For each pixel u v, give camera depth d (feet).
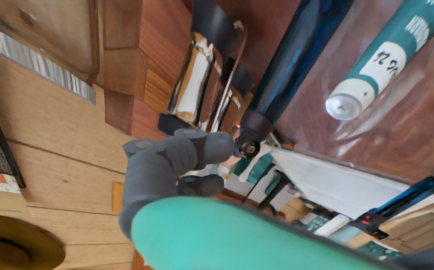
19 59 0.461
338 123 0.721
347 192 1.889
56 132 0.929
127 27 0.559
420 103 0.471
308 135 0.943
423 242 7.265
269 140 1.209
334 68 0.492
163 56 0.592
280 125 0.987
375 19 0.348
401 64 0.315
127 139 1.133
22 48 0.447
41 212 1.241
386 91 0.484
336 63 0.475
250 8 0.443
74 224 1.466
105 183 1.305
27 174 1.016
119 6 0.556
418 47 0.300
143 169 0.189
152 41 0.551
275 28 0.462
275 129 1.070
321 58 0.482
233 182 2.121
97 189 1.312
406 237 7.568
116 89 0.721
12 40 0.434
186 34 0.577
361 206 1.852
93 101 0.620
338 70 0.492
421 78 0.411
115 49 0.645
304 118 0.804
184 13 0.537
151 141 0.239
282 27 0.451
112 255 2.114
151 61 0.588
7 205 0.965
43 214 1.261
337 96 0.365
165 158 0.239
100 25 0.723
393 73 0.325
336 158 1.054
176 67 0.634
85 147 1.052
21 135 0.872
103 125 1.007
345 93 0.352
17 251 1.264
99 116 0.965
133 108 0.672
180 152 0.256
